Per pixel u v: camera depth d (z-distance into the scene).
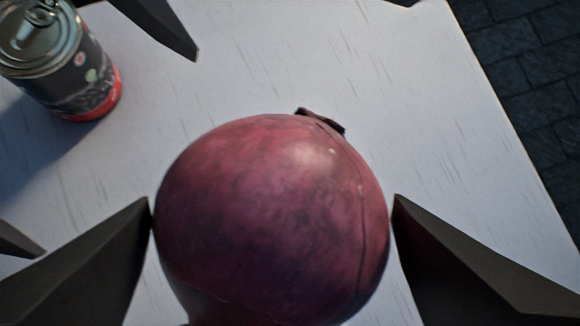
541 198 0.425
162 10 0.123
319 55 0.436
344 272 0.104
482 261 0.088
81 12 0.422
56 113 0.375
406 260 0.115
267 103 0.419
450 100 0.439
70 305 0.084
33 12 0.306
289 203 0.098
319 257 0.100
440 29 0.457
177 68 0.419
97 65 0.341
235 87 0.420
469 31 1.342
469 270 0.086
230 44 0.430
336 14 0.449
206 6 0.436
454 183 0.420
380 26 0.450
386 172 0.415
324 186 0.103
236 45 0.430
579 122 1.308
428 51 0.449
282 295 0.100
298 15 0.444
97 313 0.094
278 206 0.098
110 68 0.371
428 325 0.106
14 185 0.380
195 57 0.131
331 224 0.101
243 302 0.102
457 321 0.092
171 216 0.106
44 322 0.076
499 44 1.342
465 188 0.419
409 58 0.445
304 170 0.103
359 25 0.448
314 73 0.431
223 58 0.426
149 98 0.409
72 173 0.387
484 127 0.436
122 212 0.111
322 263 0.100
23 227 0.373
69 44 0.303
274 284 0.099
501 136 0.436
